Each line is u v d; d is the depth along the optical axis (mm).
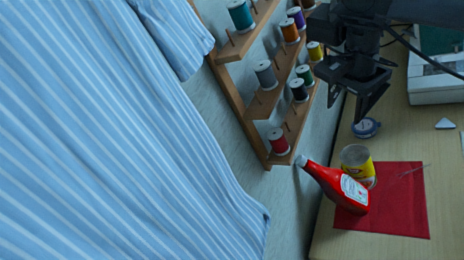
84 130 249
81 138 249
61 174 239
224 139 521
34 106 223
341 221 783
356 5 506
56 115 234
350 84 594
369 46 543
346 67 543
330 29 559
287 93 746
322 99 963
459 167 764
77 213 246
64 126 238
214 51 486
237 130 555
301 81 681
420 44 870
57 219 229
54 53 230
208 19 500
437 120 892
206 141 380
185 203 338
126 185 282
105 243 263
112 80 279
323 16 562
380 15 482
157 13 323
